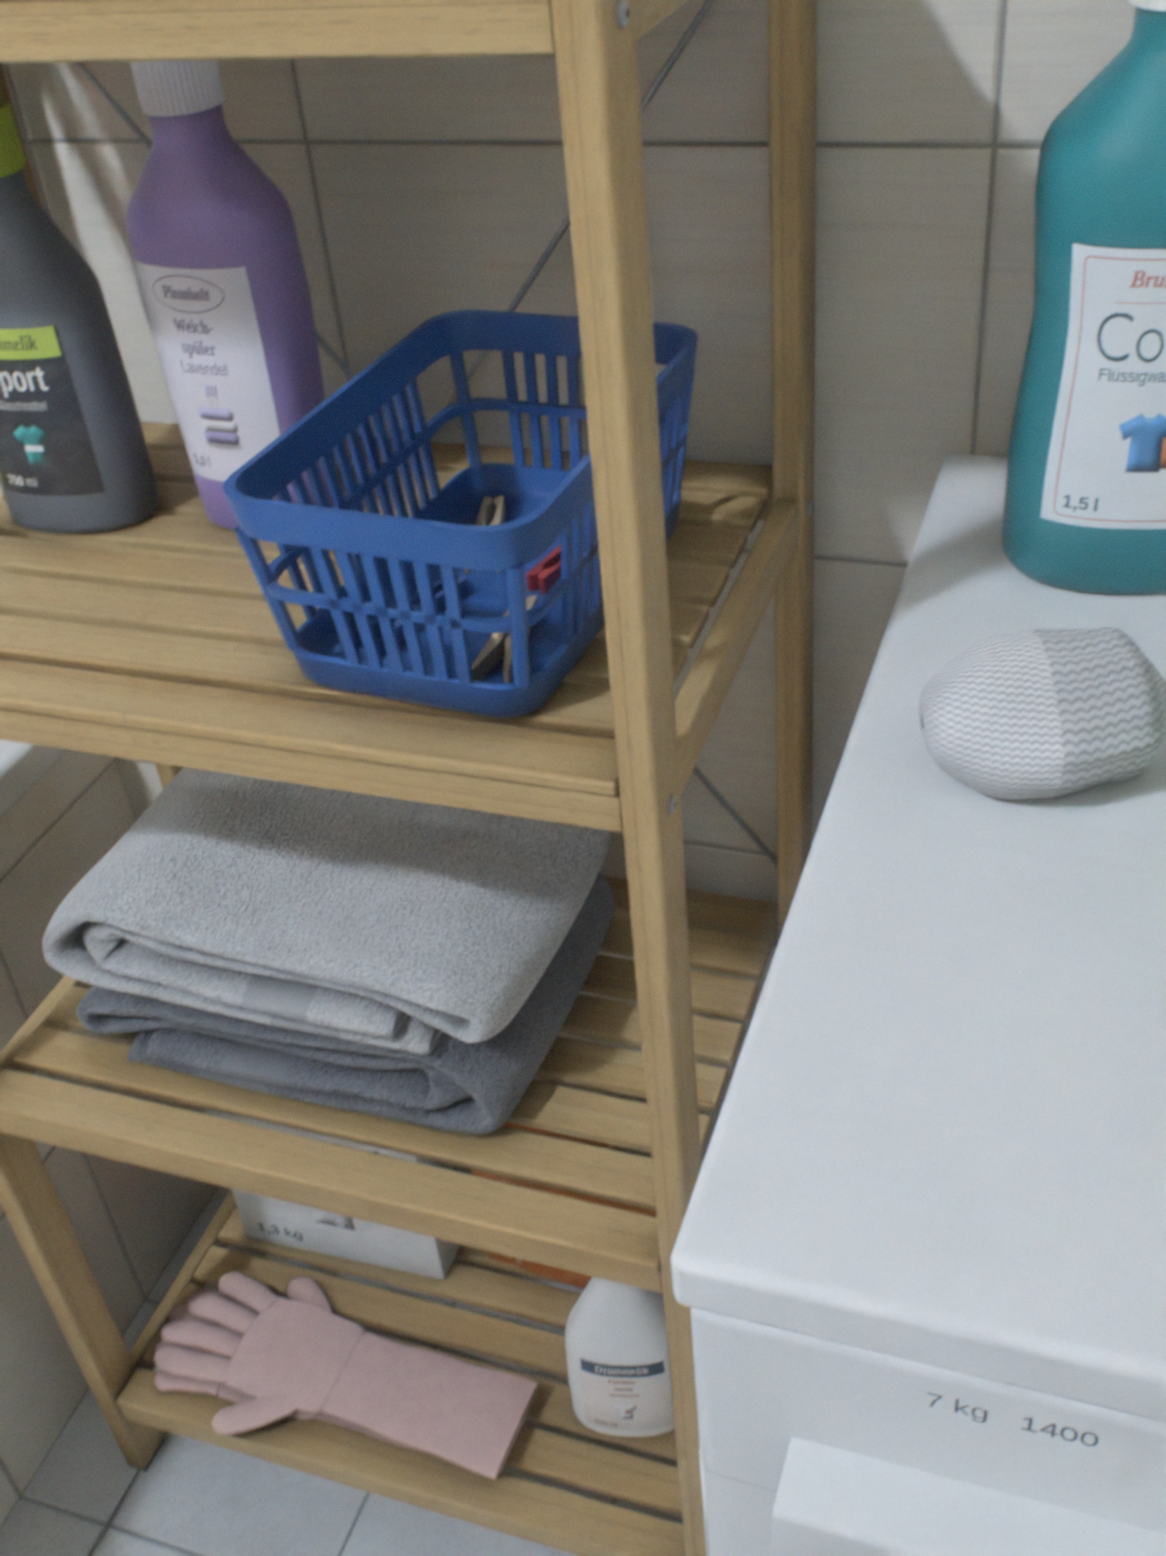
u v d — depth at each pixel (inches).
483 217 35.95
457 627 27.47
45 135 38.43
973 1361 16.97
